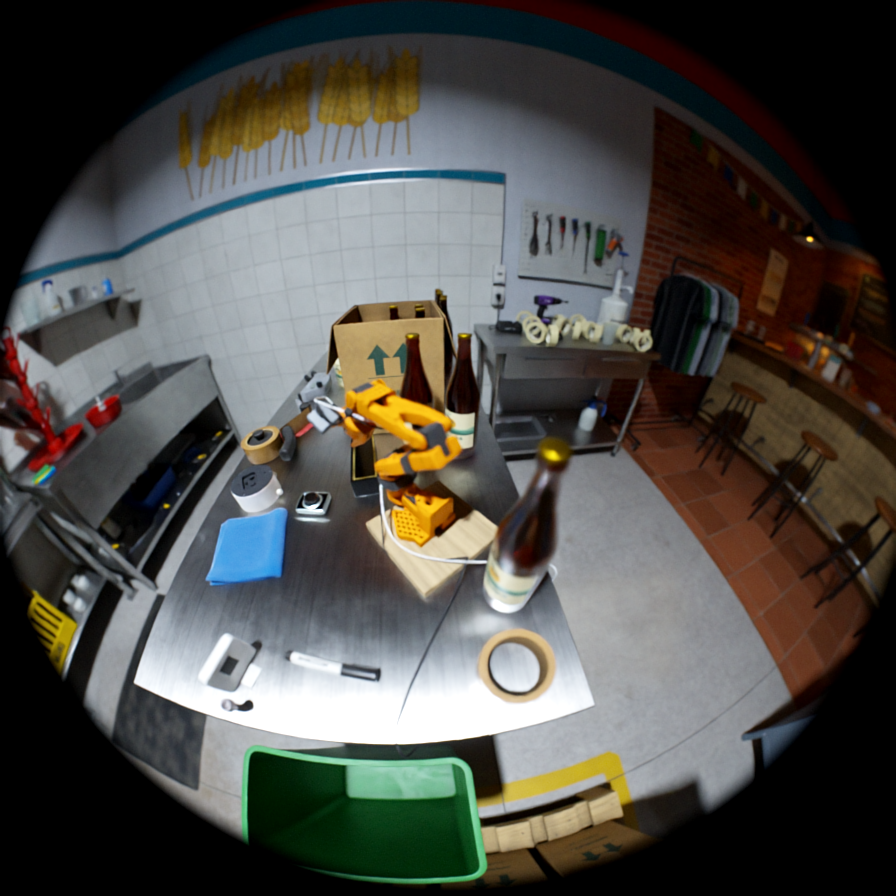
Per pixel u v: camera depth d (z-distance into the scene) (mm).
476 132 1044
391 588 386
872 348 968
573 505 1593
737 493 1558
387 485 435
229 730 525
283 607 340
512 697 228
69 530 691
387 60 693
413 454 354
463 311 1715
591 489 1699
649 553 1265
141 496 1190
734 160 951
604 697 724
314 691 247
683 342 1518
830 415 995
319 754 341
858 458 749
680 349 1553
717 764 329
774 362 1472
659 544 1304
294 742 565
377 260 1456
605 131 1010
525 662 293
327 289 1511
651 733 554
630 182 1218
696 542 1274
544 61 720
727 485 1640
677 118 849
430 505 417
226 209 1067
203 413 1846
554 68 749
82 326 799
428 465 335
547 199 1313
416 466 354
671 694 661
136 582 915
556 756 565
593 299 1730
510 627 336
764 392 1617
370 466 551
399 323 569
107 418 796
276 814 188
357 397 371
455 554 421
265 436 634
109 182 582
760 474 1701
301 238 1295
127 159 556
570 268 1591
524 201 1296
